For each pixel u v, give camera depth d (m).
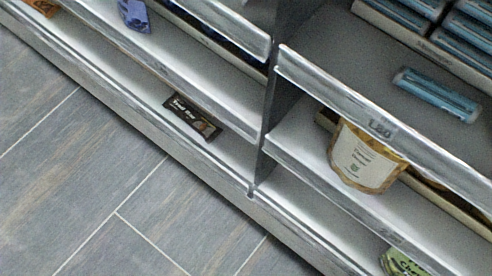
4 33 1.340
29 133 1.216
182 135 0.929
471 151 0.477
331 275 0.959
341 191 0.669
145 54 0.773
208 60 0.764
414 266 0.755
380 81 0.508
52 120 1.233
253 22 0.535
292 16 0.493
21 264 1.082
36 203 1.142
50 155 1.193
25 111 1.242
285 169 0.918
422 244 0.651
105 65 1.004
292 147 0.706
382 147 0.582
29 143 1.205
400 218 0.665
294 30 0.525
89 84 1.101
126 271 1.082
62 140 1.211
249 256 1.104
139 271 1.083
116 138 1.217
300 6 0.495
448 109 0.481
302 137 0.713
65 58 1.073
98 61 1.008
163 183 1.171
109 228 1.122
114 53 1.017
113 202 1.148
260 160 0.800
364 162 0.615
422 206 0.674
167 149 1.071
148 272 1.083
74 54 0.999
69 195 1.152
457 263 0.642
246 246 1.113
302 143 0.709
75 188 1.160
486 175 0.467
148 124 1.025
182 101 0.956
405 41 0.523
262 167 0.825
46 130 1.221
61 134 1.218
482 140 0.482
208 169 0.979
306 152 0.703
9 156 1.189
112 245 1.105
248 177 0.910
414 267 0.756
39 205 1.140
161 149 1.208
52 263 1.085
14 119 1.231
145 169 1.185
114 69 1.000
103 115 1.243
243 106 0.732
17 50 1.318
